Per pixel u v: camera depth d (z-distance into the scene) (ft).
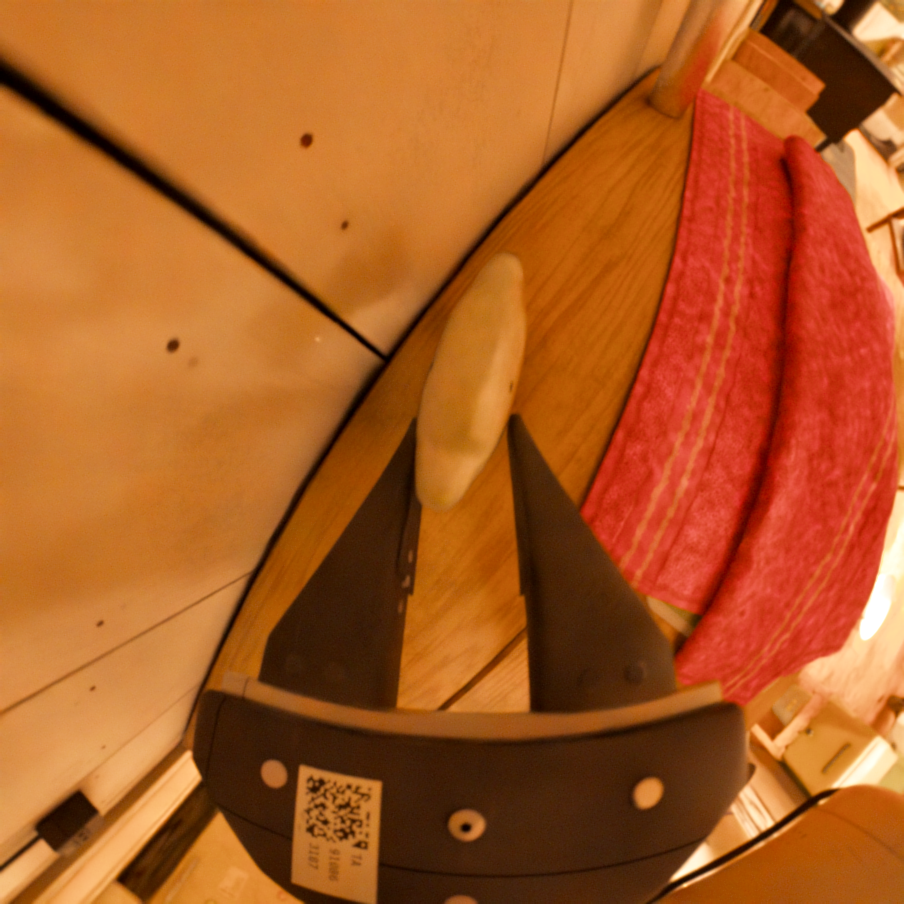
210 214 0.171
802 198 0.356
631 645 0.176
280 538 0.616
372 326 0.481
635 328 0.526
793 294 0.425
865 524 0.381
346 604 0.221
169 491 0.279
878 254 0.391
